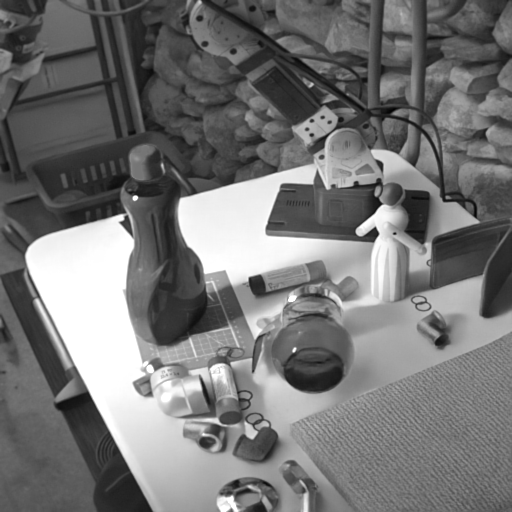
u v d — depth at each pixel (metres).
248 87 2.506
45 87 2.979
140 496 1.810
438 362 1.171
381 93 1.928
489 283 1.215
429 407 1.083
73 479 2.175
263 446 1.041
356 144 1.293
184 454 1.055
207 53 2.734
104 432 2.241
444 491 0.988
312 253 1.344
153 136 3.022
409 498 0.980
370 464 1.017
